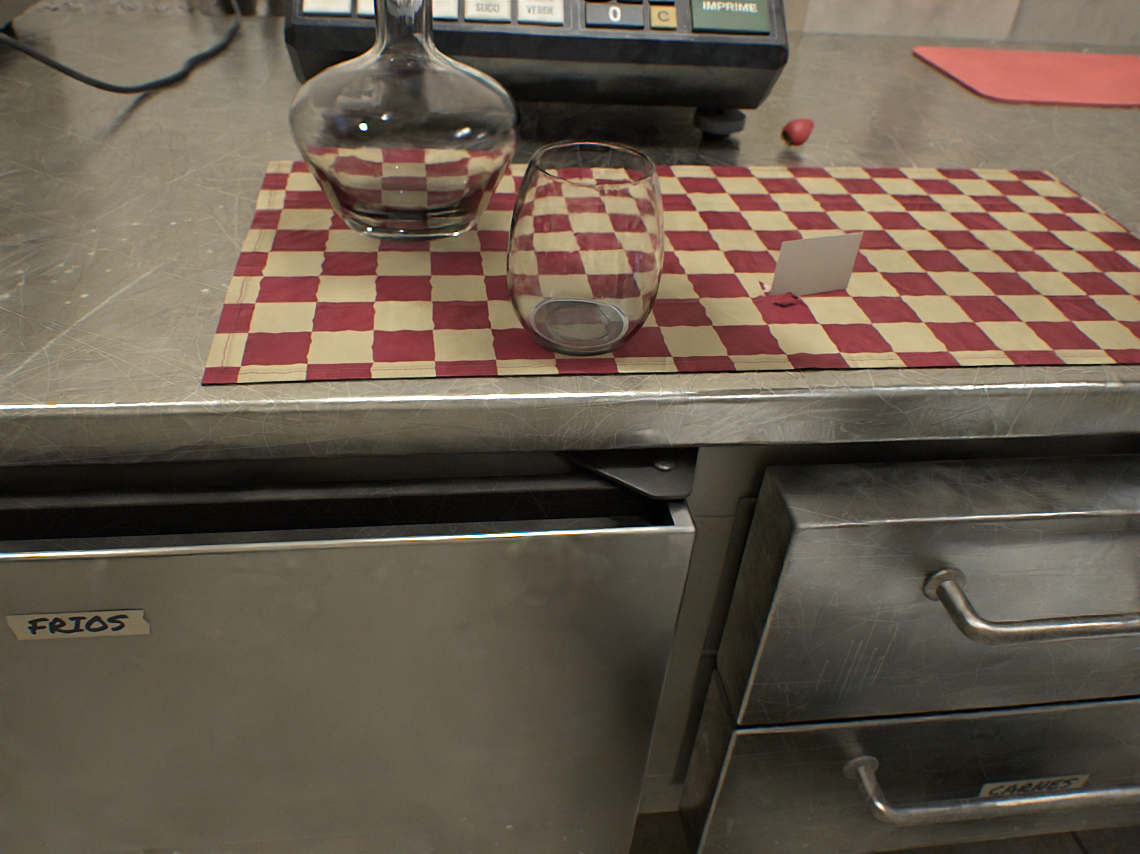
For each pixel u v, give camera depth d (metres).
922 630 0.571
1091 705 0.650
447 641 0.525
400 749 0.582
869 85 1.007
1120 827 1.073
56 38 0.988
